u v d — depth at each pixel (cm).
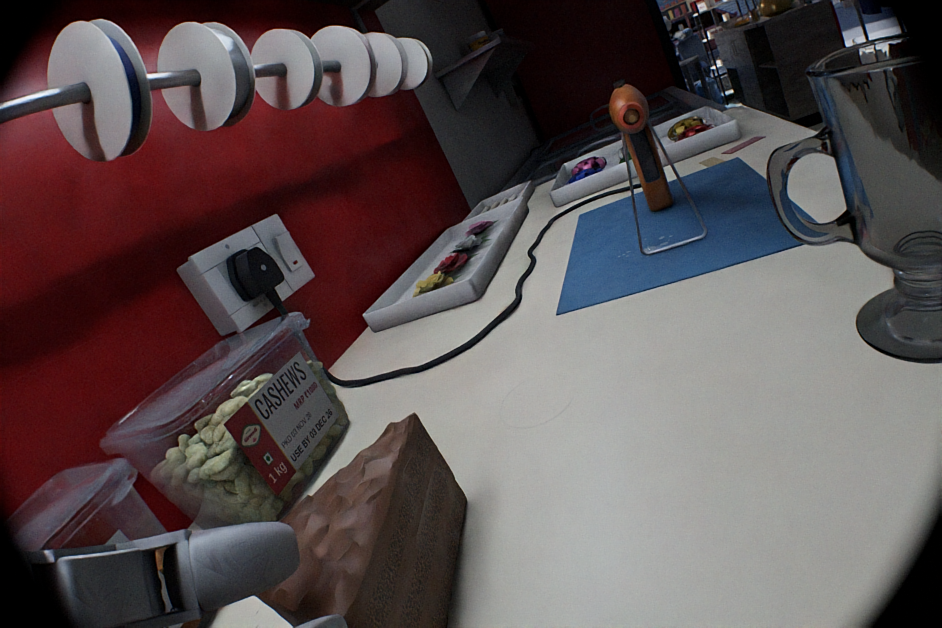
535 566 19.0
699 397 23.4
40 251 30.8
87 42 26.8
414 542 18.2
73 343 31.6
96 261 34.7
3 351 26.9
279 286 47.3
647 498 19.5
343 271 62.5
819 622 11.8
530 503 22.4
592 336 33.9
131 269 37.3
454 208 101.5
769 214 37.3
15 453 25.8
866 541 13.1
